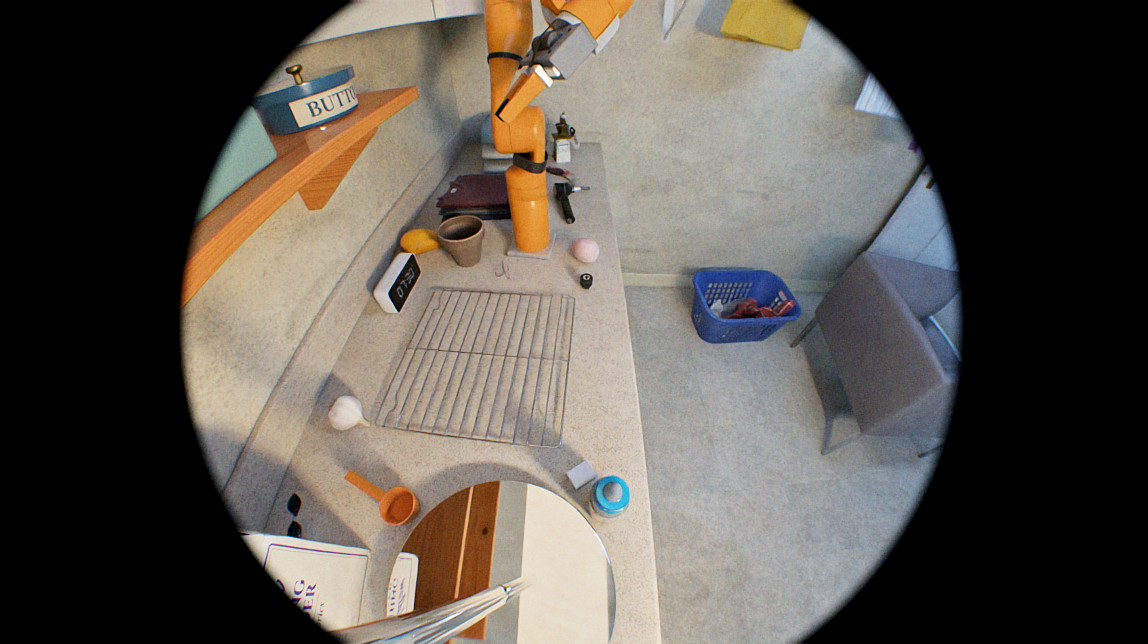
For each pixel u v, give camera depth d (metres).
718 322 1.562
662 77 1.137
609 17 0.387
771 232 1.702
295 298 0.502
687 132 1.308
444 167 1.105
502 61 0.509
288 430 0.459
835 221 1.611
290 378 0.470
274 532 0.385
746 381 1.598
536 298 0.707
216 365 0.351
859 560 1.023
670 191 1.541
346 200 0.626
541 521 0.401
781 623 0.917
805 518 1.156
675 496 1.246
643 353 1.714
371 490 0.412
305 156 0.257
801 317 1.894
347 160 0.450
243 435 0.388
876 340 1.073
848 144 1.266
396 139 0.802
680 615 0.966
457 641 0.306
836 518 1.142
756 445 1.376
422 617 0.144
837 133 1.235
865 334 1.137
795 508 1.186
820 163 1.360
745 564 1.064
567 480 0.463
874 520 1.117
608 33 0.411
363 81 0.624
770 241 1.752
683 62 1.087
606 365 0.596
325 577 0.286
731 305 1.828
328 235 0.580
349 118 0.335
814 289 2.038
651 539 0.410
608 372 0.586
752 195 1.531
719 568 1.062
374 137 0.701
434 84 0.992
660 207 1.615
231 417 0.370
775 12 0.779
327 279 0.585
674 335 1.794
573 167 1.152
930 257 1.613
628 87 1.174
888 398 0.978
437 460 0.477
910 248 1.581
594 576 0.358
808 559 1.052
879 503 1.160
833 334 1.346
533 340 0.632
